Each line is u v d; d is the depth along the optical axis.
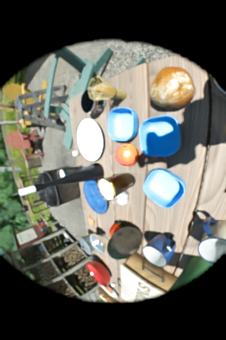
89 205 0.689
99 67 1.207
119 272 0.705
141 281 0.396
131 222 0.500
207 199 0.279
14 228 33.650
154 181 0.365
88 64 0.682
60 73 1.973
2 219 38.065
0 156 28.376
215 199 0.265
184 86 0.215
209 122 0.247
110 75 1.256
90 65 0.672
